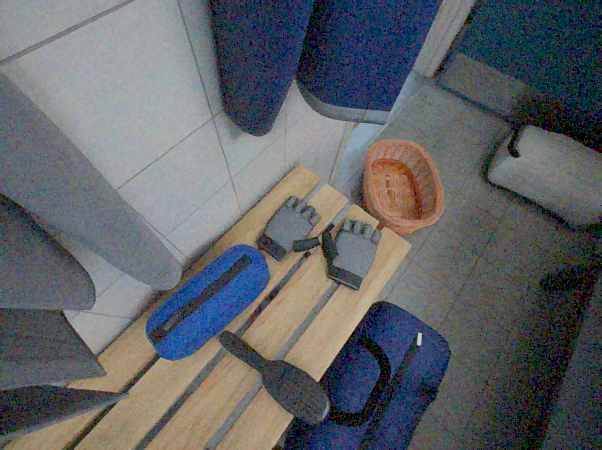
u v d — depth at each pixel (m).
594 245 1.122
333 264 0.573
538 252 1.100
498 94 1.320
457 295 1.016
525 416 0.864
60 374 0.163
